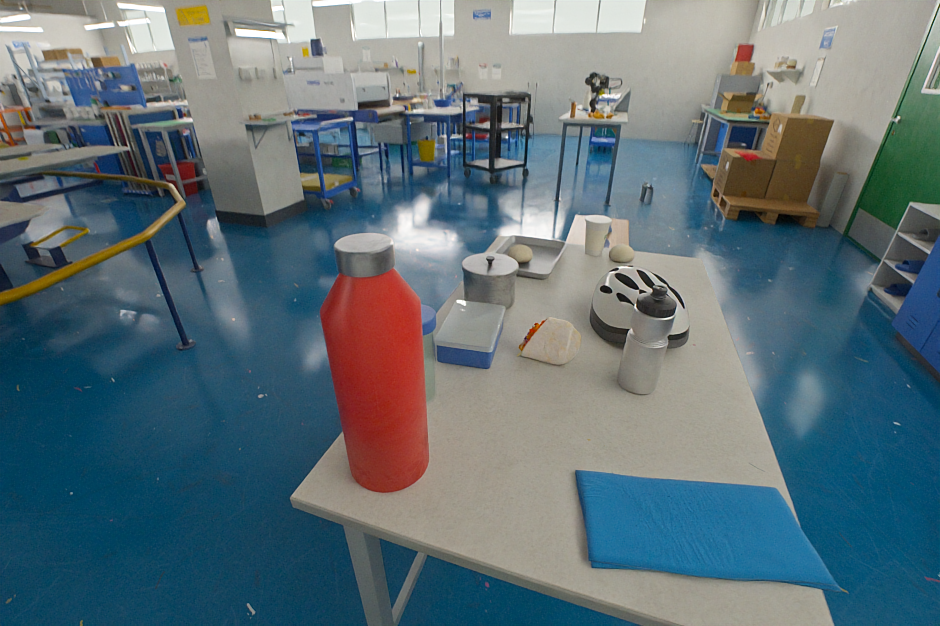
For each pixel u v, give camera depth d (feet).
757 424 2.410
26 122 37.088
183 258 11.013
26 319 8.264
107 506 4.631
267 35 11.440
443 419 2.466
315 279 9.843
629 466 2.163
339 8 33.384
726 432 2.359
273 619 3.676
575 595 1.632
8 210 5.016
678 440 2.313
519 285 4.002
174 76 40.256
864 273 10.164
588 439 2.326
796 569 1.649
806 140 13.231
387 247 1.570
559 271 4.281
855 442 5.425
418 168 21.111
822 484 4.869
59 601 3.738
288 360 7.080
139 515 4.545
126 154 16.337
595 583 1.658
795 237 12.417
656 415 2.485
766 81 21.848
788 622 1.513
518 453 2.244
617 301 3.072
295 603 3.798
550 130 32.673
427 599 3.841
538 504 1.975
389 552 4.231
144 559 4.119
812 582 1.609
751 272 10.182
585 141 29.559
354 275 1.559
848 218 12.496
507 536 1.837
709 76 27.789
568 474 2.123
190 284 9.640
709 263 10.656
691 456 2.214
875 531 4.327
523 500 1.994
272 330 7.903
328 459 2.208
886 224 10.665
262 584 3.940
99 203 16.001
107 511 4.576
